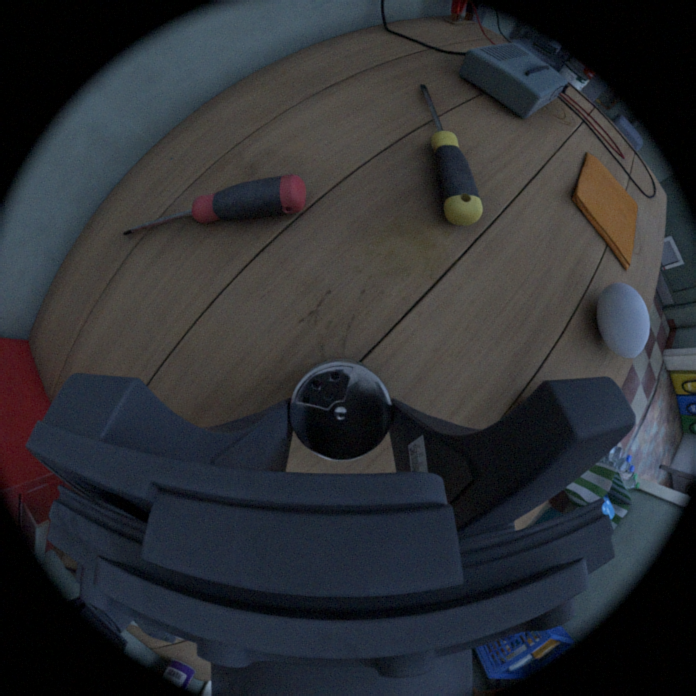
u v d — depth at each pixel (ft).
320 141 0.730
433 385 0.701
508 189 0.720
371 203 0.720
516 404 0.696
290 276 0.714
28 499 0.402
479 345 0.703
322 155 0.727
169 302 0.715
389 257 0.713
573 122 0.737
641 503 2.243
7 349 0.554
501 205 0.717
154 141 0.733
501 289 0.708
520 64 0.552
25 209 0.398
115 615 0.442
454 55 0.753
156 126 0.677
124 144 0.624
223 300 0.713
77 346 0.715
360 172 0.724
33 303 0.679
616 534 2.321
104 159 0.597
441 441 0.231
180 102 0.661
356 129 0.731
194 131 0.740
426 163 0.724
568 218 0.715
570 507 3.457
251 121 0.737
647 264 0.707
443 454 0.225
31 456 0.469
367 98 0.737
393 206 0.719
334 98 0.738
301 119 0.735
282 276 0.714
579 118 0.739
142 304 0.716
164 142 0.741
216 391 0.705
